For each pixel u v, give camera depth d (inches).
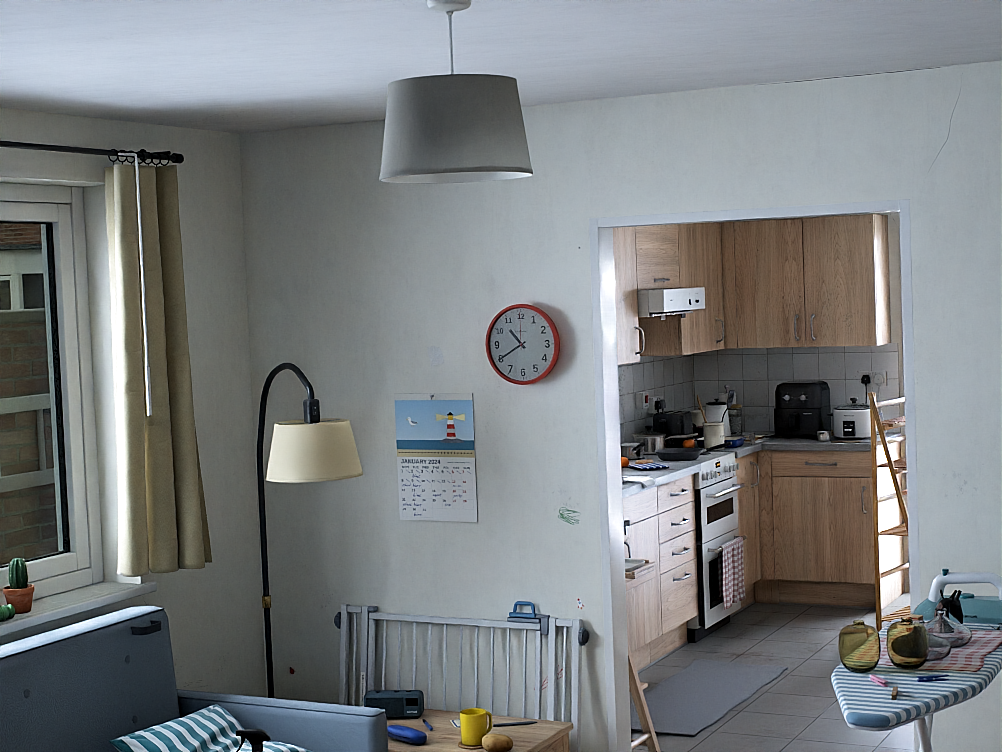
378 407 217.90
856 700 141.66
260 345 225.94
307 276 221.67
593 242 202.14
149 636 193.78
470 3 124.70
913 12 142.96
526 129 205.30
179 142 213.53
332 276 219.85
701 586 320.19
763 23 145.78
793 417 355.64
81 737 181.99
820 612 345.67
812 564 349.45
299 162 221.06
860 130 186.18
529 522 208.73
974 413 182.44
